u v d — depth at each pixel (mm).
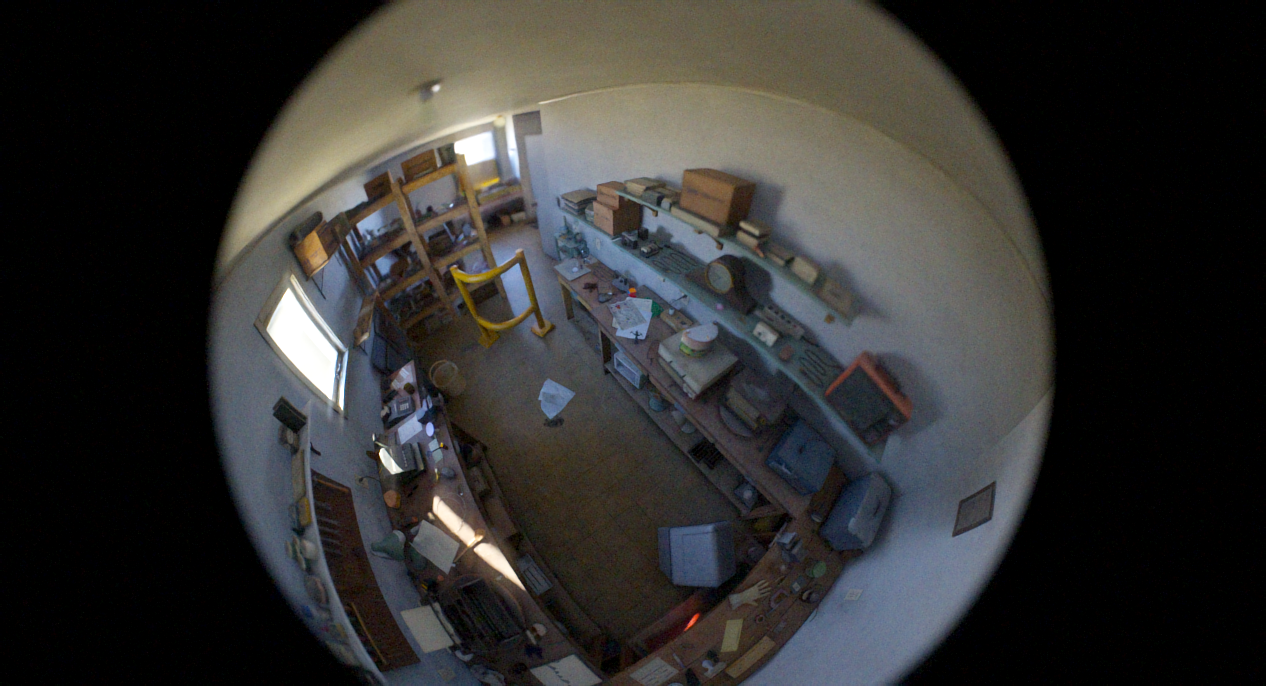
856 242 746
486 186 4389
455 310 3240
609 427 2283
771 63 304
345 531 471
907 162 370
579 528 1717
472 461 1708
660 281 2008
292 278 597
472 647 427
